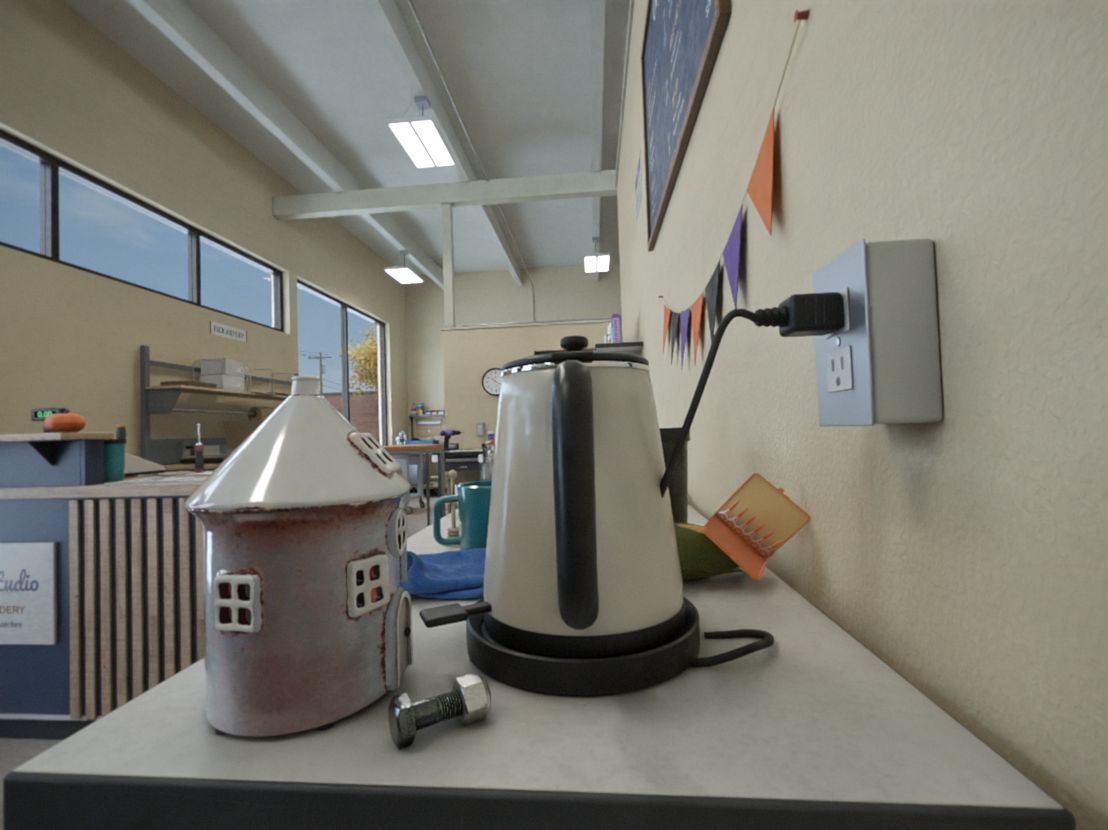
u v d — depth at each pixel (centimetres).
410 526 570.0
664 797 22.1
